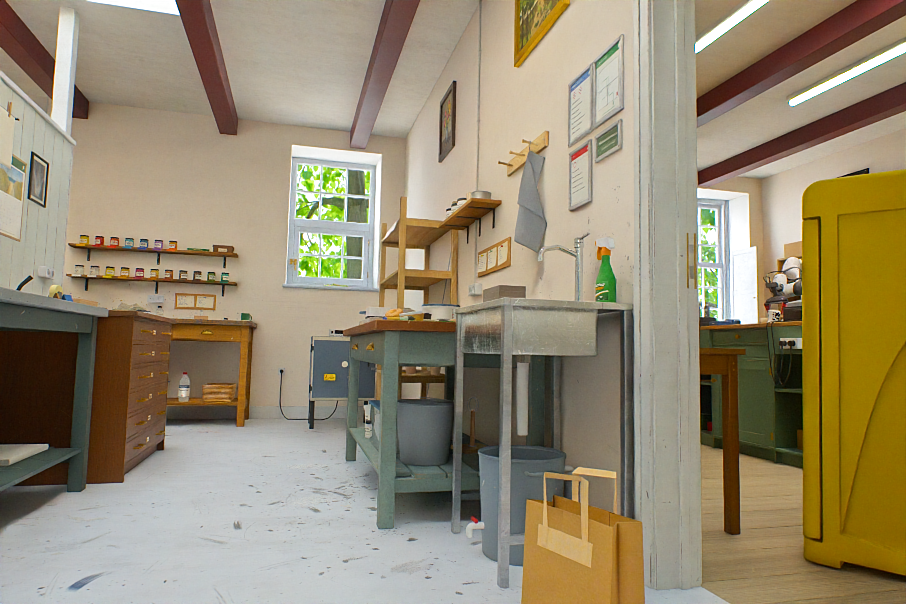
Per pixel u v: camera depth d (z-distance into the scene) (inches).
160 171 217.84
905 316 73.16
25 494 103.51
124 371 115.11
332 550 78.49
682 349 70.25
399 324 89.81
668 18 73.76
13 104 122.01
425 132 204.83
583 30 91.49
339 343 195.43
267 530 86.39
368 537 84.24
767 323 154.14
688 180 72.77
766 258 282.45
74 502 99.08
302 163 246.84
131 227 213.95
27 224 130.72
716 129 225.84
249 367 217.26
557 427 92.23
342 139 236.08
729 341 169.06
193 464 132.77
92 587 64.88
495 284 126.51
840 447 76.48
